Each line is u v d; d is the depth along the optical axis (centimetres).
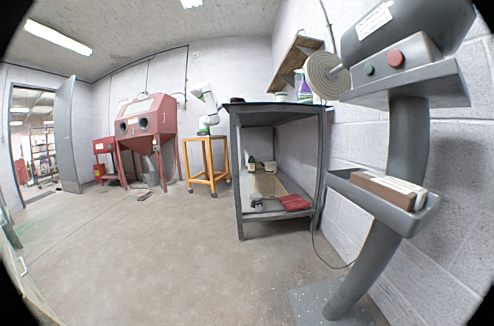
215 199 146.7
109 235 62.8
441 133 13.8
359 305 25.4
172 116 180.4
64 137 89.8
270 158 224.4
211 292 43.5
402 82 9.5
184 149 149.3
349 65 22.9
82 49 63.7
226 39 181.0
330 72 36.1
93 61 107.7
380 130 38.2
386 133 35.4
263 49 189.0
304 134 113.1
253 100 205.5
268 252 71.0
